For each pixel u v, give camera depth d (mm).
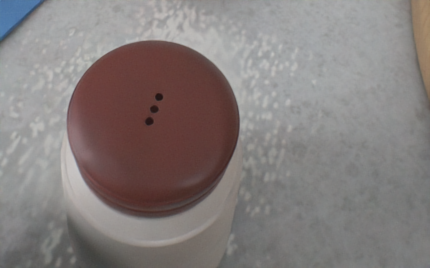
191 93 121
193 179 112
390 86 246
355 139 232
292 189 219
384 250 209
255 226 211
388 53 255
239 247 207
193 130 116
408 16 267
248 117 234
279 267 204
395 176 224
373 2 270
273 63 249
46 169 218
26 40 248
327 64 250
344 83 246
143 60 125
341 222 214
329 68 249
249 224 211
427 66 241
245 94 239
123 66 124
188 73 124
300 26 260
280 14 263
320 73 248
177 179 112
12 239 204
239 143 144
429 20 248
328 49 254
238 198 216
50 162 220
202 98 120
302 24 261
